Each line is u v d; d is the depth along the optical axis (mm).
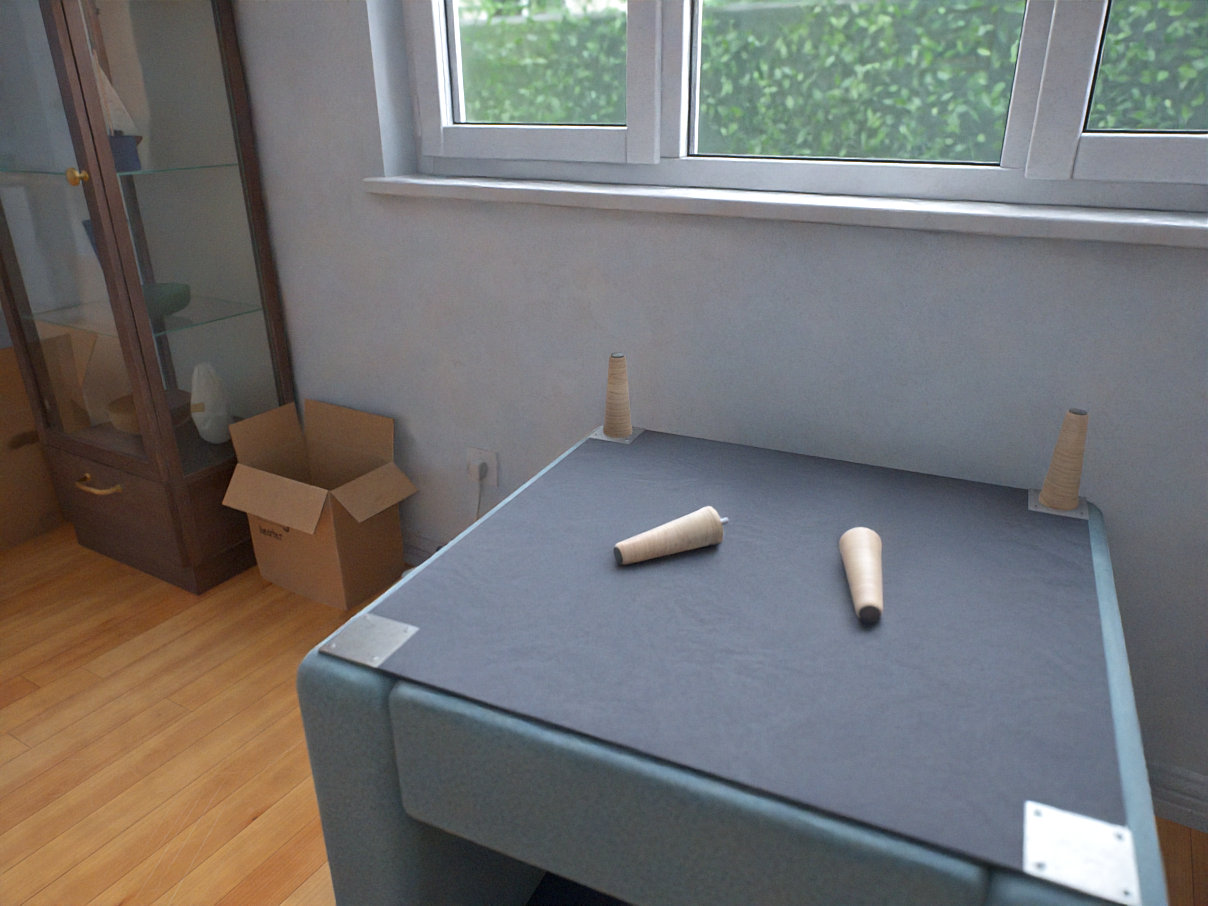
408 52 1753
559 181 1667
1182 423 1190
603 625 897
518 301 1709
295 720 1614
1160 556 1263
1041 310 1232
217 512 2024
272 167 1936
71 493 2127
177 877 1292
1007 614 910
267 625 1904
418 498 2068
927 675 816
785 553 1034
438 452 1977
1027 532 1078
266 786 1460
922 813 660
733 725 754
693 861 719
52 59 1567
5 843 1353
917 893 633
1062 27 1165
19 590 2048
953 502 1158
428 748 813
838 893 665
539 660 842
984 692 792
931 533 1077
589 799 745
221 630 1888
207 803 1426
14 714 1636
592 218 1558
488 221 1679
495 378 1810
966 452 1357
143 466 1902
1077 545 1046
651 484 1219
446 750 803
